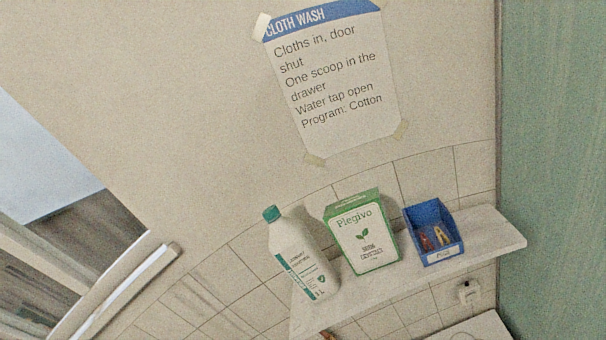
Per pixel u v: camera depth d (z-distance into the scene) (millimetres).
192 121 142
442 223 592
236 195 289
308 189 382
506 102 387
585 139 289
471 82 353
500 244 546
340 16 155
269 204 351
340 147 352
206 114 151
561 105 284
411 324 943
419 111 369
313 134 301
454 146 471
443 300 924
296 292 495
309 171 354
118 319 210
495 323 1007
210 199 255
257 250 404
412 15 199
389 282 493
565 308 586
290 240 334
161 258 228
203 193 237
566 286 541
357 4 149
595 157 294
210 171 221
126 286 190
